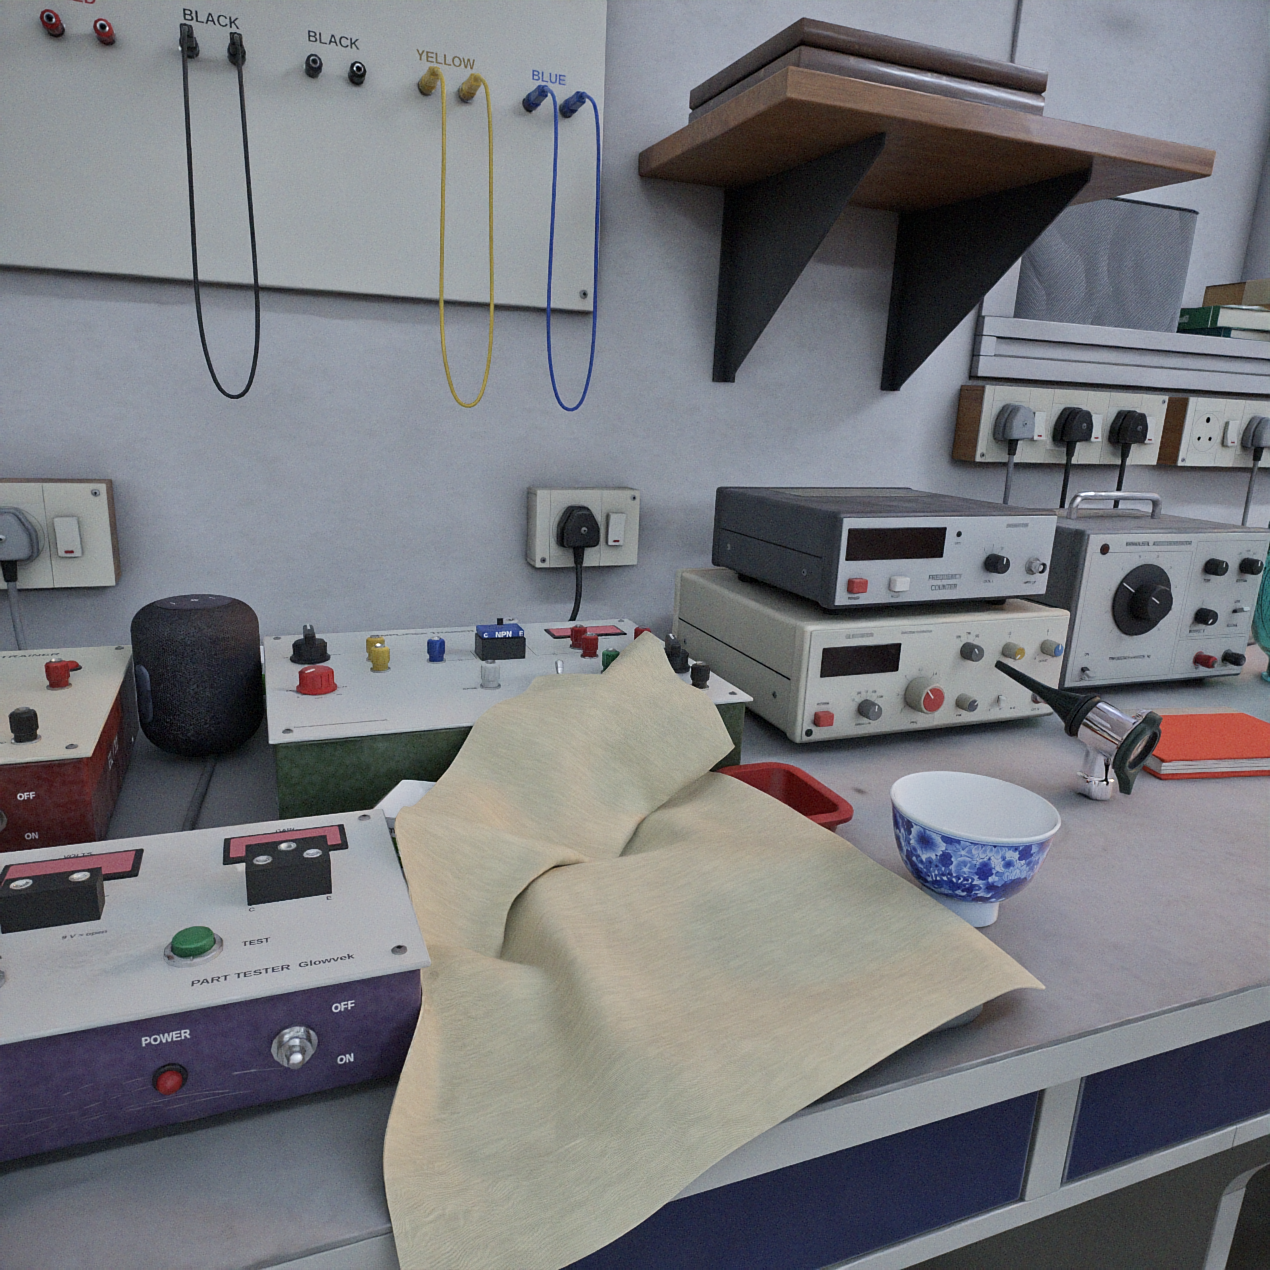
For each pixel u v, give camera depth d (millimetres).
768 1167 351
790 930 436
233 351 759
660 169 812
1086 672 856
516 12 756
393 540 844
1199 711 800
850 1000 380
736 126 676
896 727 725
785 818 534
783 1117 333
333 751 517
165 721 615
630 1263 363
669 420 913
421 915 419
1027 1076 395
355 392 801
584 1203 310
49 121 663
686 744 571
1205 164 750
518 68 767
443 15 738
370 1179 311
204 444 768
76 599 762
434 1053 361
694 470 937
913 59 653
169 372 746
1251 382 1175
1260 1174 1266
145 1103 315
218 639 612
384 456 823
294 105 716
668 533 944
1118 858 561
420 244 774
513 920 449
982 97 680
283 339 770
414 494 841
